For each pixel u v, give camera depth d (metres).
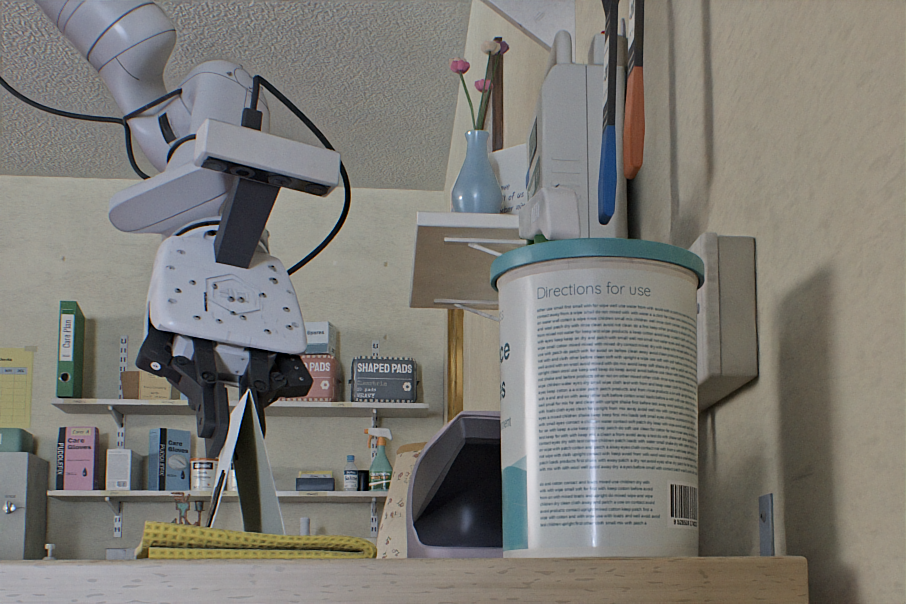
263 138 0.849
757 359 0.758
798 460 0.682
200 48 3.574
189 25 3.434
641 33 0.865
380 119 4.110
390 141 4.303
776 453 0.721
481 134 1.621
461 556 0.734
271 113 4.047
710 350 0.751
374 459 4.497
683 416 0.633
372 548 0.621
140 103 1.035
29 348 4.508
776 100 0.725
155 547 0.597
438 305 1.962
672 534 0.620
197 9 3.343
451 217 1.564
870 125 0.584
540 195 0.905
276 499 0.737
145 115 1.035
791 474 0.694
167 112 1.027
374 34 3.506
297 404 4.404
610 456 0.610
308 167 0.862
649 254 0.623
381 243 4.755
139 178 4.626
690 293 0.648
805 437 0.671
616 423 0.612
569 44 1.122
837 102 0.627
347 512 4.616
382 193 4.779
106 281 4.580
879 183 0.573
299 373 0.898
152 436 4.402
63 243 4.572
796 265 0.688
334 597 0.558
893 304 0.556
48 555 4.200
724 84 0.837
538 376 0.623
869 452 0.583
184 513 4.145
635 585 0.580
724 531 0.829
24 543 4.184
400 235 4.770
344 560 0.562
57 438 4.488
